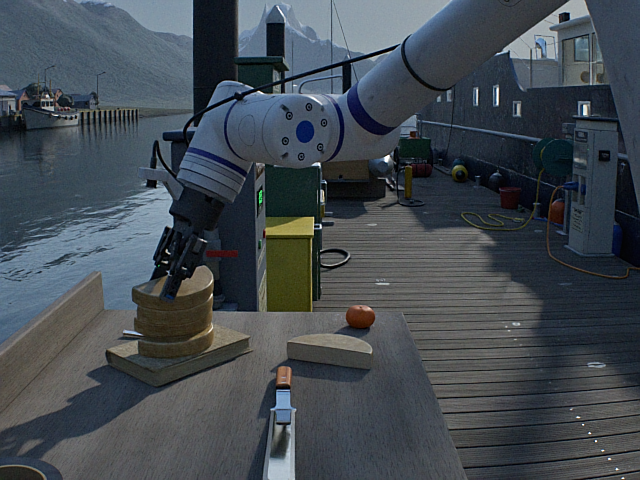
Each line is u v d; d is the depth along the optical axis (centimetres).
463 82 1330.5
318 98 90.0
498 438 238.4
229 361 102.4
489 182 1047.6
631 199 584.5
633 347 323.9
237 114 89.0
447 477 67.9
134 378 94.9
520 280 466.3
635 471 203.7
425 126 1836.4
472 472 215.3
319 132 86.0
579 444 228.1
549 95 813.4
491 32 70.5
